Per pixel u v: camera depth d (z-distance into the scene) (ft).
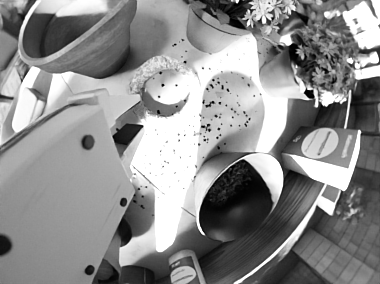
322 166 0.485
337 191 4.703
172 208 0.724
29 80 0.420
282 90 0.604
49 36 0.226
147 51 0.605
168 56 0.632
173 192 0.714
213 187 0.716
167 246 0.751
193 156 0.715
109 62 0.424
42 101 0.449
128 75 0.602
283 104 0.827
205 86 0.690
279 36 0.782
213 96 0.705
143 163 0.666
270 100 0.793
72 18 0.272
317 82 0.327
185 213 0.745
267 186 0.626
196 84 0.637
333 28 0.441
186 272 0.551
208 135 0.721
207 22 0.381
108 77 0.579
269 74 0.633
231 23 0.400
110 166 0.185
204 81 0.686
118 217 0.200
